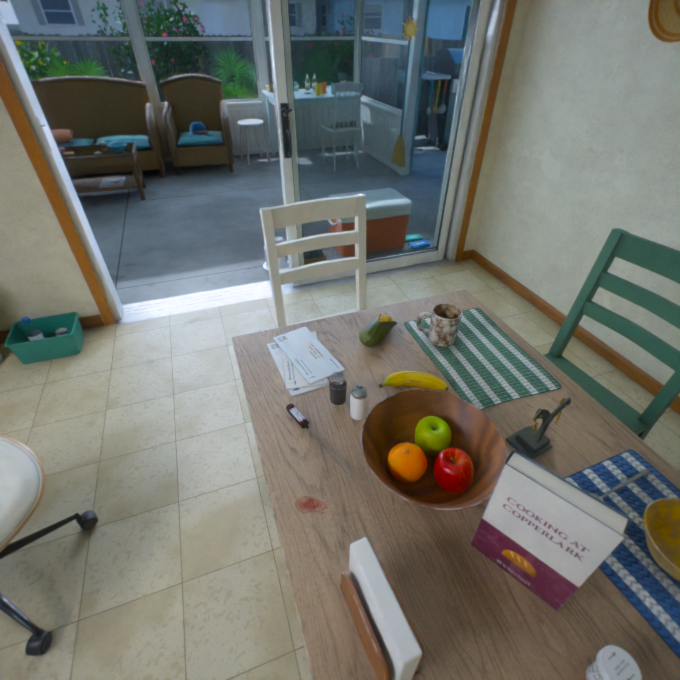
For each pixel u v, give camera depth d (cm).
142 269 302.5
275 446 87.2
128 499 158.3
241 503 156.9
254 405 96.4
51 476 166.2
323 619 62.3
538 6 219.9
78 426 186.4
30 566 139.4
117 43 896.7
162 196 425.8
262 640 122.8
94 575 137.0
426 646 59.8
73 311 237.4
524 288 270.7
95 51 892.5
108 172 451.1
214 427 185.9
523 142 247.5
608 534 49.8
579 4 199.0
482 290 280.8
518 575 65.8
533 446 84.4
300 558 69.2
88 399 199.5
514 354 111.1
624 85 186.9
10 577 136.8
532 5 223.2
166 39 462.9
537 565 61.5
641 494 78.7
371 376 104.4
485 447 81.1
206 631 124.6
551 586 61.5
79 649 121.4
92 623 126.4
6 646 122.2
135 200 415.9
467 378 103.6
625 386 207.8
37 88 440.3
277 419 93.1
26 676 116.7
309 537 72.0
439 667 57.9
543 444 84.9
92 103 460.9
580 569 55.7
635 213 193.7
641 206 190.5
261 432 90.1
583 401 97.9
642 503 77.3
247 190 442.4
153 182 461.4
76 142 443.2
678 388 119.7
